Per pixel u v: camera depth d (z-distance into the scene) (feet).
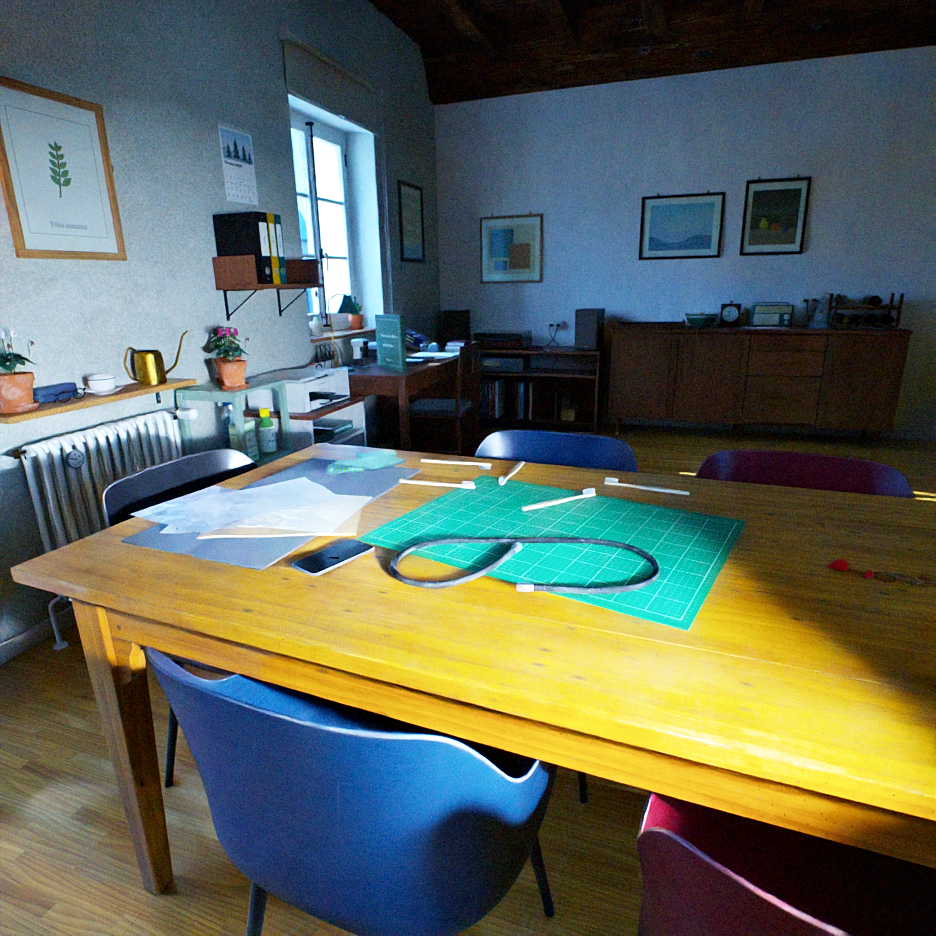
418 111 15.865
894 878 2.575
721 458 5.014
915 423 15.066
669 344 15.025
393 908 2.313
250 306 10.281
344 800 2.111
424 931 2.361
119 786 3.876
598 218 16.201
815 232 14.645
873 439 15.261
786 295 15.234
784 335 14.125
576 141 15.847
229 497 4.447
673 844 1.599
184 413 8.279
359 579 3.197
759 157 14.595
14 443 6.724
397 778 2.012
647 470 13.179
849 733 2.027
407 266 15.982
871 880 2.572
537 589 2.993
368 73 13.314
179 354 8.411
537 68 15.251
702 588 2.995
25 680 6.451
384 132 14.220
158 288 8.434
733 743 2.000
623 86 15.130
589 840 4.456
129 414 8.147
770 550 3.419
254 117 9.986
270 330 10.838
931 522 3.747
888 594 2.910
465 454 14.752
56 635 7.009
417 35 14.968
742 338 14.443
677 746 2.058
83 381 7.466
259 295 10.478
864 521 3.795
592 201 16.132
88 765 5.264
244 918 3.944
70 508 6.883
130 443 7.922
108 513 4.309
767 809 2.169
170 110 8.367
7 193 6.368
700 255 15.571
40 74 6.646
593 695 2.254
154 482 4.878
